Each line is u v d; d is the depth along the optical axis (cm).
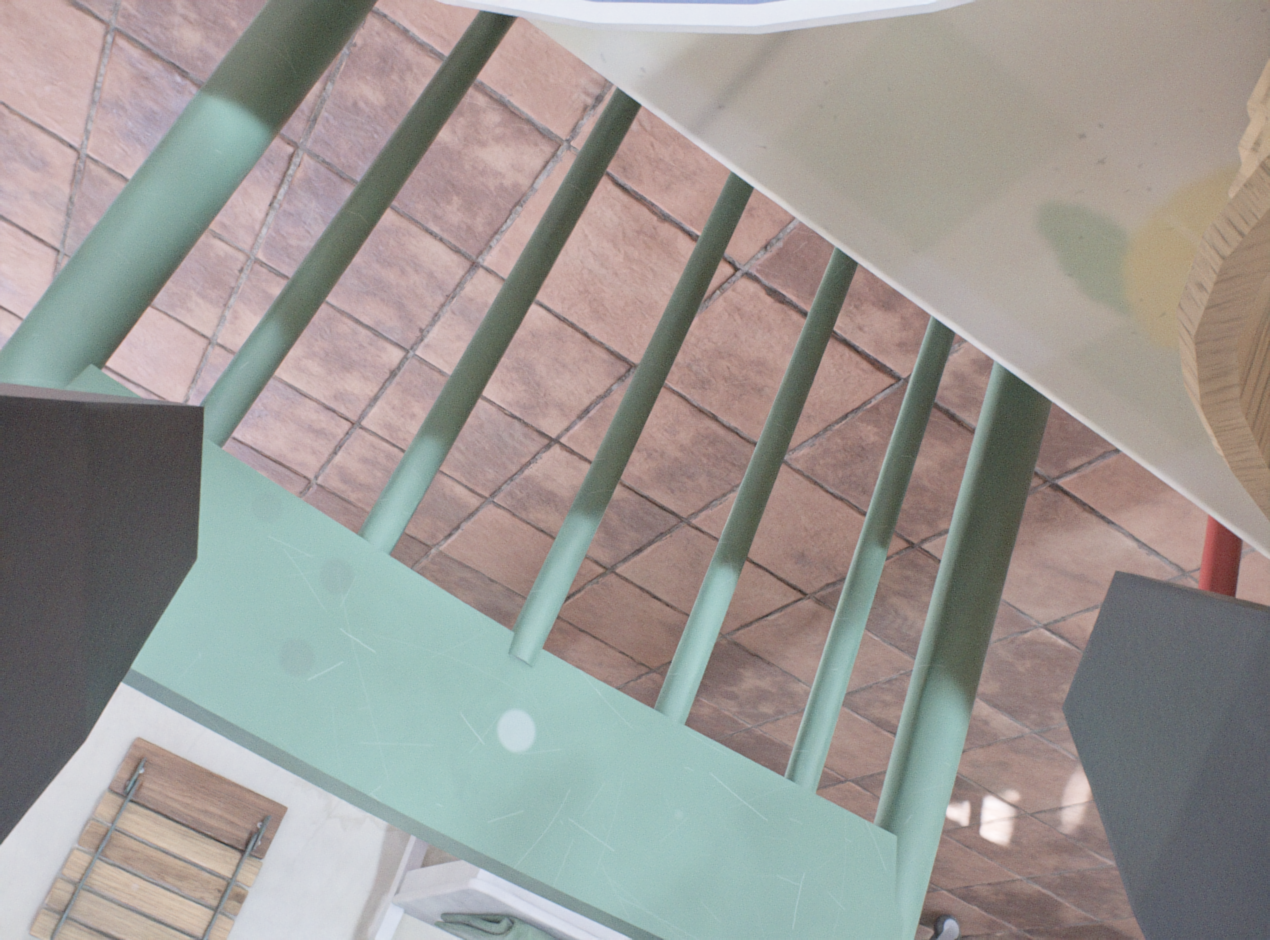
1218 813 5.5
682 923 41.3
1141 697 6.4
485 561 211.3
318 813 262.8
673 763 43.7
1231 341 17.2
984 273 27.0
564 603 215.9
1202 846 5.6
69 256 173.6
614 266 140.7
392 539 40.7
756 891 43.1
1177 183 23.8
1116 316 26.9
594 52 25.4
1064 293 26.8
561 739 41.9
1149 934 5.9
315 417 188.8
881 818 48.0
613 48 25.1
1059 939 278.3
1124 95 22.6
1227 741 5.5
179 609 35.4
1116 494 147.0
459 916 235.8
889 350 138.4
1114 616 6.9
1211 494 30.7
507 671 41.8
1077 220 25.2
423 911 245.8
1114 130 23.2
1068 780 212.1
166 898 236.9
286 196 148.4
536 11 14.8
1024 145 24.1
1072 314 27.3
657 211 132.0
